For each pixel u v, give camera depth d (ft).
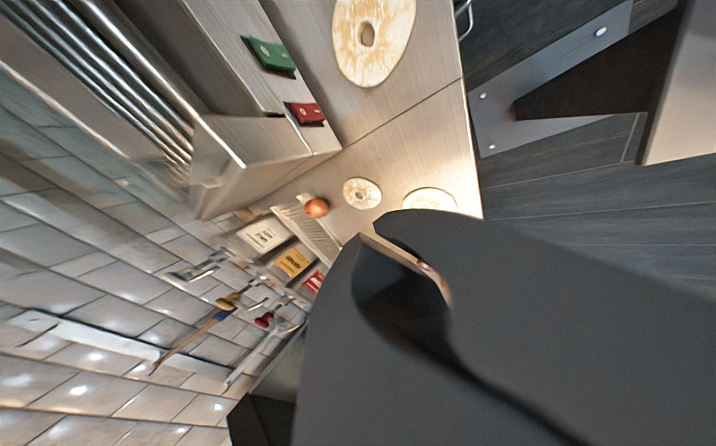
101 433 1.141
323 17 0.478
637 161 0.450
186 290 1.529
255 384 1.706
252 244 1.363
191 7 0.352
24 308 1.003
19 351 0.975
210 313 1.642
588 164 2.206
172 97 0.425
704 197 1.968
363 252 0.226
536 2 1.593
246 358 1.729
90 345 1.144
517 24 1.719
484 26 1.816
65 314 1.094
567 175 2.378
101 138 0.259
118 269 1.259
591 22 1.528
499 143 2.440
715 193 1.913
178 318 1.474
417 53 0.444
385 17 0.409
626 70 0.573
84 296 1.145
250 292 1.922
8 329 0.958
